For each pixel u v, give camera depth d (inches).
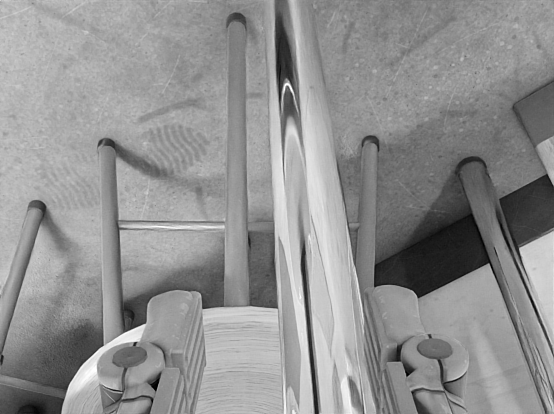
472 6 35.11
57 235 42.93
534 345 31.22
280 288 13.88
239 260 25.59
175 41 35.43
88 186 40.75
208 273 45.59
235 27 33.97
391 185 41.89
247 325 22.41
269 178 41.09
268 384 24.27
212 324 22.35
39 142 38.72
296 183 15.53
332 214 14.87
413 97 38.20
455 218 43.78
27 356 49.70
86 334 48.60
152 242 43.68
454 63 37.04
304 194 15.20
